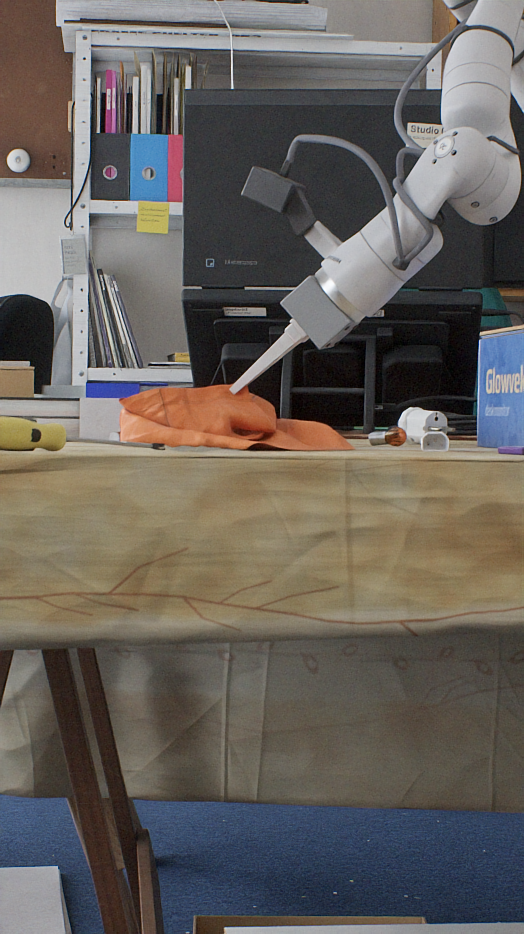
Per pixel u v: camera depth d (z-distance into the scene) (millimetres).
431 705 2182
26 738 2128
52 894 2643
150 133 4208
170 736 2151
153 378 4114
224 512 1364
